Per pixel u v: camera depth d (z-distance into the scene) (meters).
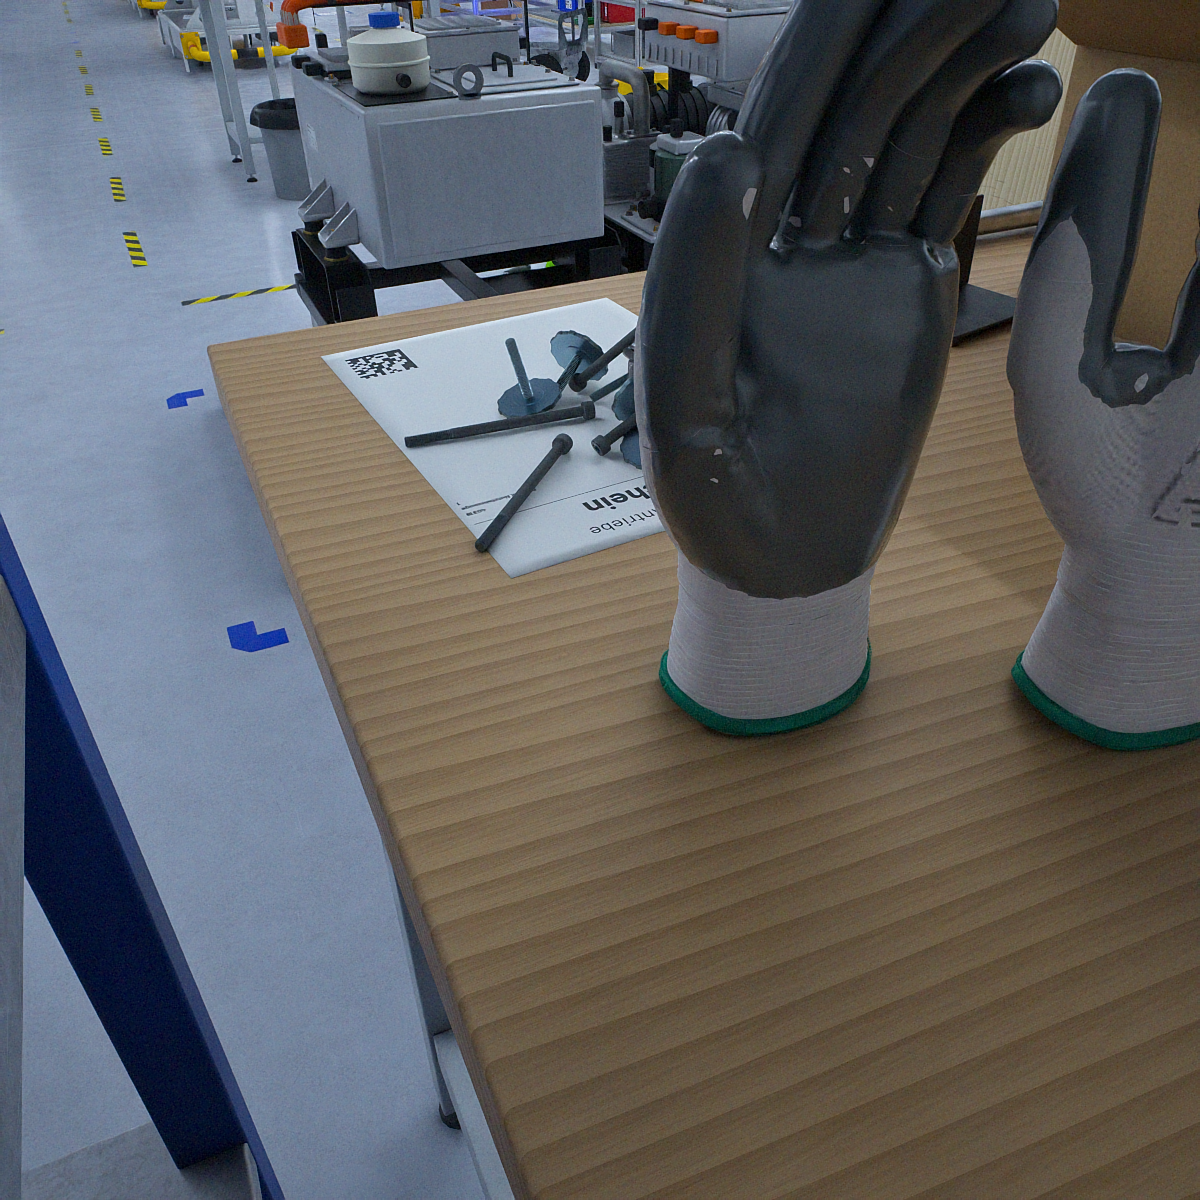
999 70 0.249
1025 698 0.376
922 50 0.242
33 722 0.408
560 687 0.388
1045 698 0.357
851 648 0.363
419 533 0.482
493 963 0.290
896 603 0.427
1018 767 0.348
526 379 0.576
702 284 0.251
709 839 0.325
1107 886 0.307
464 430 0.558
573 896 0.308
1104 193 0.277
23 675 0.362
